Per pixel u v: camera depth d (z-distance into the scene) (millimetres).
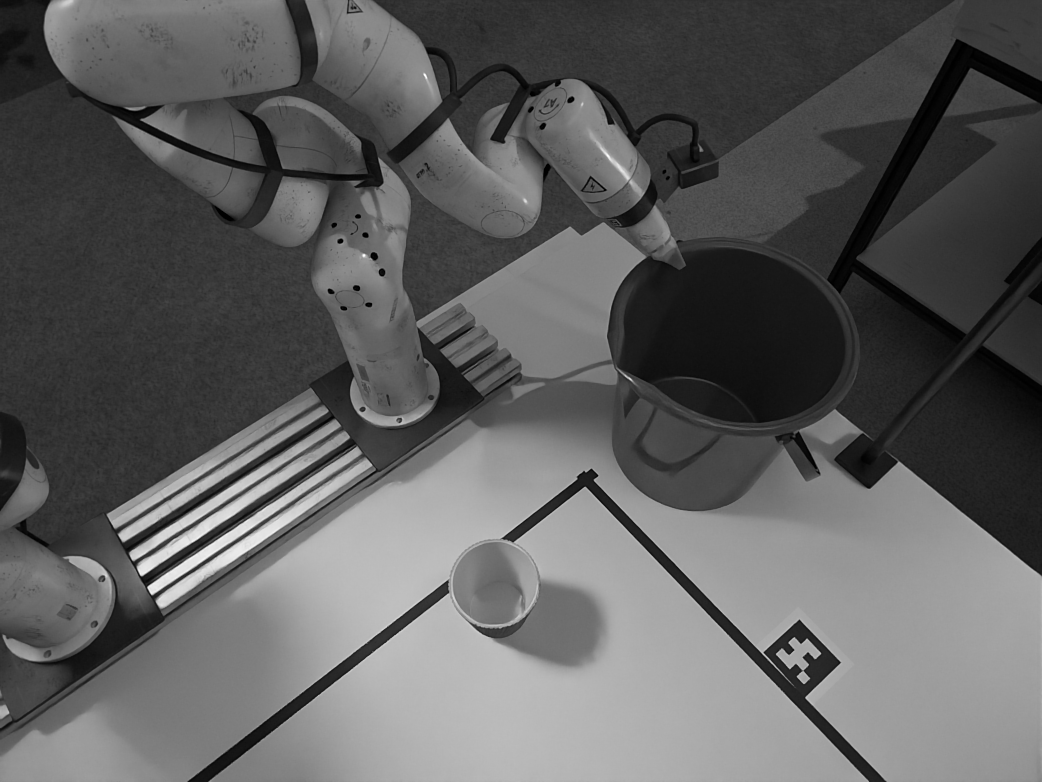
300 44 523
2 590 707
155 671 865
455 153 642
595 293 1163
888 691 845
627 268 1190
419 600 906
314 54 534
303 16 515
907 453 1906
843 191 2420
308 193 691
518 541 945
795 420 728
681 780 799
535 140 679
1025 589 906
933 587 909
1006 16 1347
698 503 938
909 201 2393
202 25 501
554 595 908
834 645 873
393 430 981
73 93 535
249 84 540
